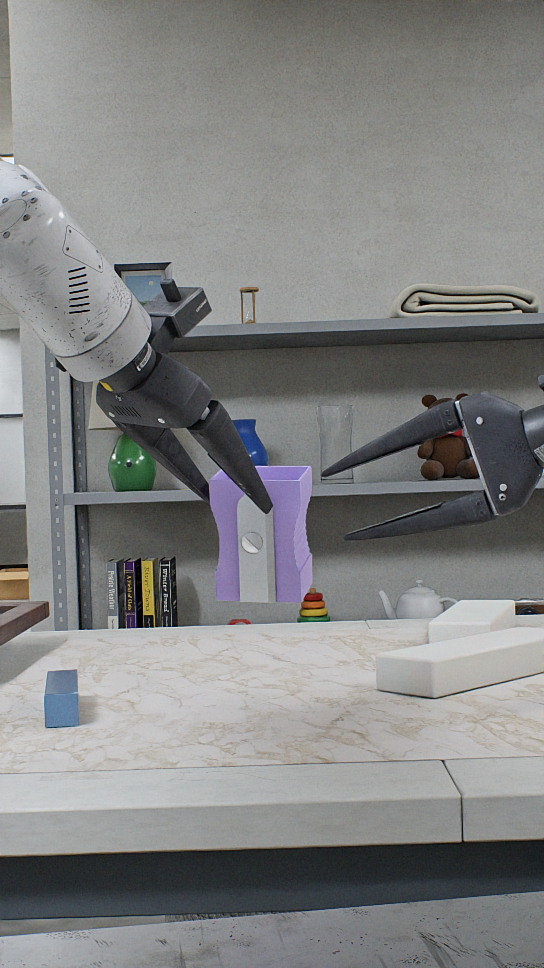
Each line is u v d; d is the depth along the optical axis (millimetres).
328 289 3704
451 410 1015
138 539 3712
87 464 3714
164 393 943
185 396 946
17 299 870
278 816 882
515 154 3697
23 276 851
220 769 983
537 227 3697
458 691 1269
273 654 1593
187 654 1621
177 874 911
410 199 3701
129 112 3711
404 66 3701
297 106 3705
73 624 3715
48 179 3714
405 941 716
